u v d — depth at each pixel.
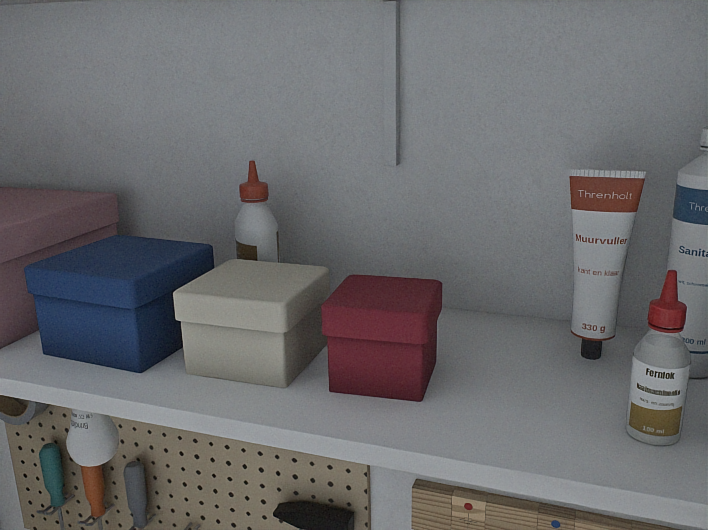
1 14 0.868
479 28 0.678
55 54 0.858
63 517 1.086
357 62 0.729
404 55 0.710
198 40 0.785
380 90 0.729
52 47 0.856
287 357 0.589
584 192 0.602
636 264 0.690
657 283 0.689
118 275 0.613
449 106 0.709
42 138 0.902
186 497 0.981
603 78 0.652
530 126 0.688
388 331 0.549
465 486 0.832
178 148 0.835
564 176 0.690
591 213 0.601
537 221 0.712
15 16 0.862
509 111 0.690
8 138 0.922
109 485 1.029
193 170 0.837
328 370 0.580
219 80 0.790
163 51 0.805
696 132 0.638
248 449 0.916
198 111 0.811
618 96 0.652
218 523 0.974
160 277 0.630
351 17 0.718
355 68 0.732
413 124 0.728
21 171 0.930
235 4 0.758
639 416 0.496
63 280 0.625
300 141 0.777
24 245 0.697
